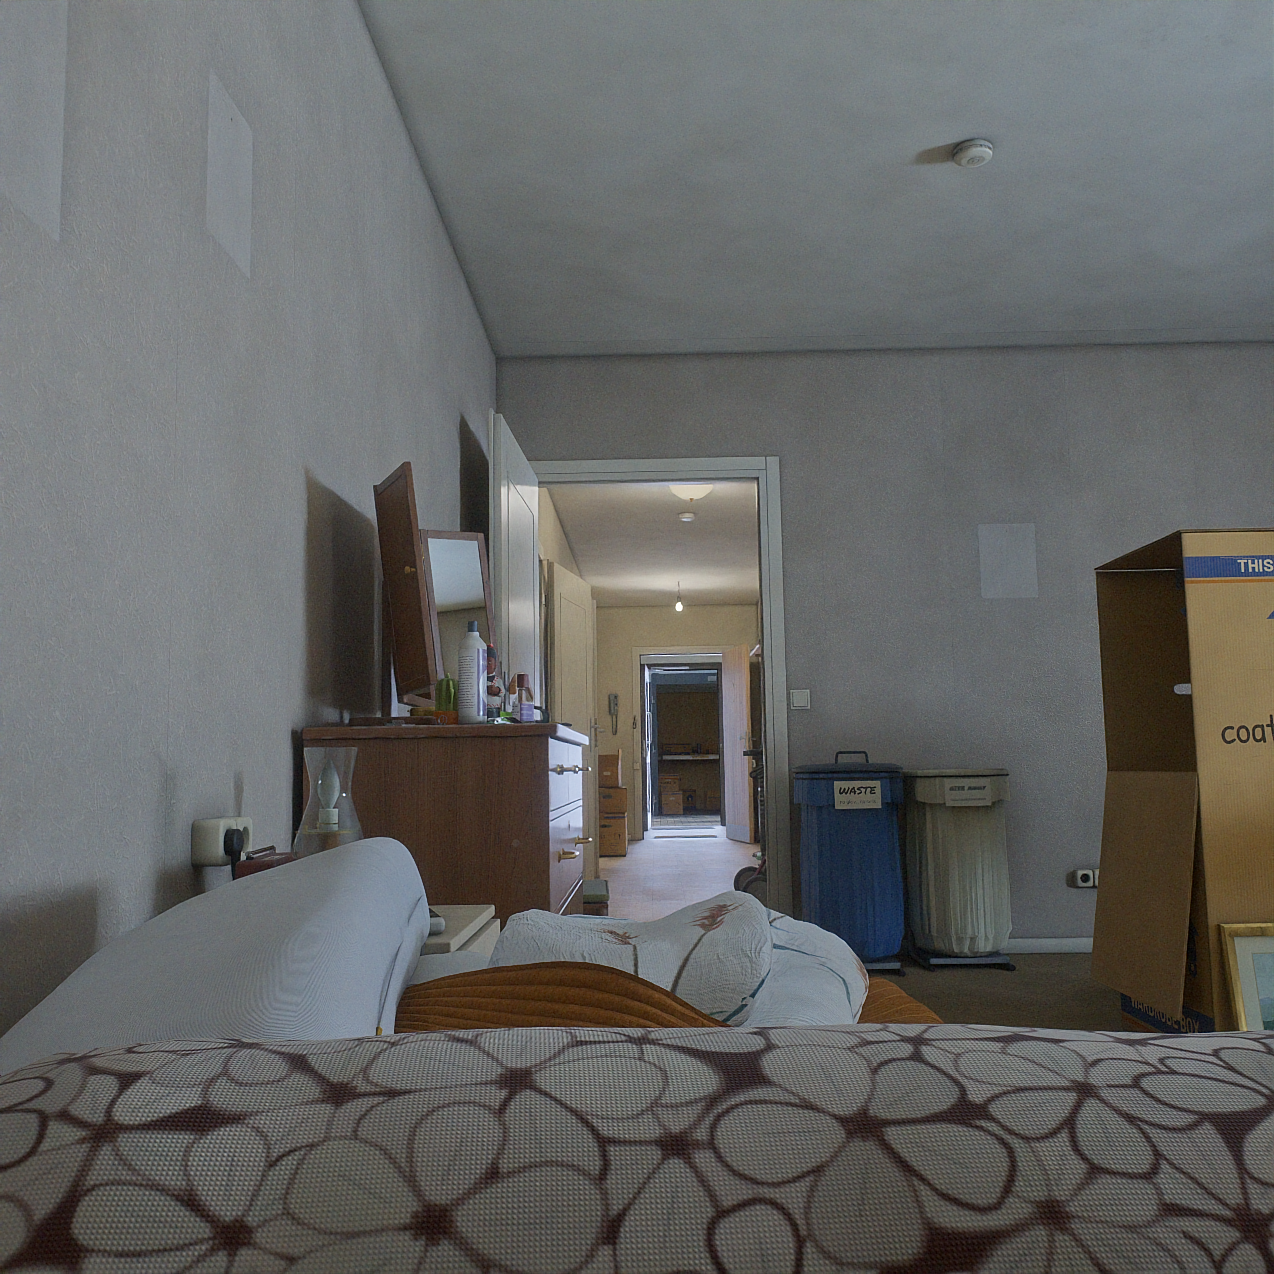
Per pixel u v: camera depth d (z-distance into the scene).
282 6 2.201
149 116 1.600
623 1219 0.284
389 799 2.165
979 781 4.516
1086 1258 0.282
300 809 2.221
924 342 5.097
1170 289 4.567
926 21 2.891
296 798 2.198
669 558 10.260
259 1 2.069
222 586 1.839
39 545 1.292
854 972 1.201
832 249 4.162
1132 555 3.377
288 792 2.150
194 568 1.728
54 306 1.334
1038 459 5.116
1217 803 2.961
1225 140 3.472
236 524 1.906
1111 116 3.332
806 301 4.624
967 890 4.496
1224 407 5.129
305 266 2.318
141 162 1.572
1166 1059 0.345
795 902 4.930
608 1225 0.283
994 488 5.105
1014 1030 0.366
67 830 1.342
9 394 1.237
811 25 2.899
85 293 1.408
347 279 2.642
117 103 1.503
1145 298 4.652
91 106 1.432
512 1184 0.289
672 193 3.736
